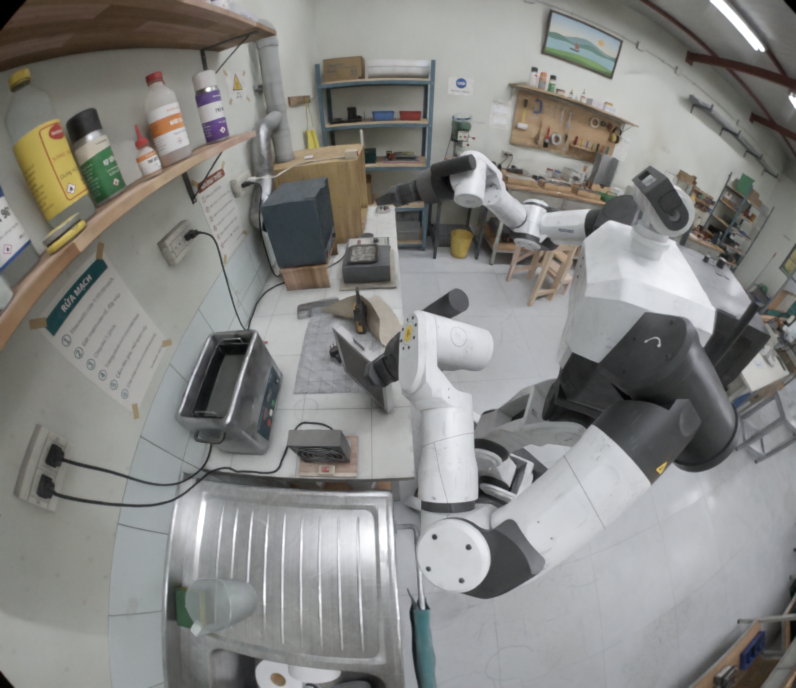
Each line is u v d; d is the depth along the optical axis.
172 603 0.326
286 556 0.482
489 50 1.415
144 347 0.449
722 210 2.228
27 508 0.113
